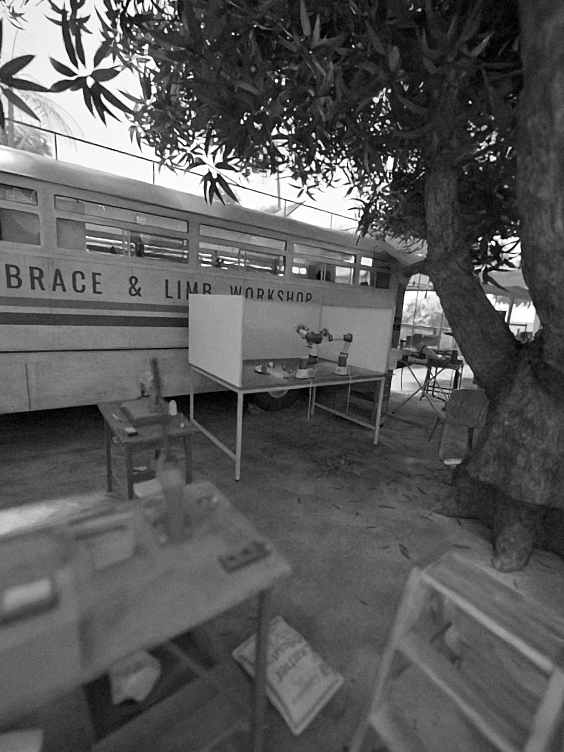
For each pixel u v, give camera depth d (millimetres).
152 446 2226
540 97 1388
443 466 3713
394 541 2446
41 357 3345
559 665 840
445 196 2656
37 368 3325
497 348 2733
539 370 2443
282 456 3703
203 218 4003
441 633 1336
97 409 4822
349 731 1328
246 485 3068
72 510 2561
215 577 979
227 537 1148
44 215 3149
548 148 1462
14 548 1039
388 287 6634
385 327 3974
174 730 1099
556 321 2055
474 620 1229
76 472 3104
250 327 4305
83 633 794
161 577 967
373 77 2427
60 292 3333
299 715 1337
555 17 1234
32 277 3182
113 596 896
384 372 3981
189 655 1322
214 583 958
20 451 3434
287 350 4695
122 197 3466
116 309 3651
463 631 1780
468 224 2502
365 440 4313
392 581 2081
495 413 2734
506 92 2202
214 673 1180
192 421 4004
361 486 3181
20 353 3230
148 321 3866
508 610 1010
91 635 790
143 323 3839
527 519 2404
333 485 3165
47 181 3103
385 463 3696
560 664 841
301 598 1918
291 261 4844
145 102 5015
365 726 1118
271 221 4644
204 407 5223
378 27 2480
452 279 2841
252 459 3586
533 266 1848
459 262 2815
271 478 3220
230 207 4357
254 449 3823
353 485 3176
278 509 2739
